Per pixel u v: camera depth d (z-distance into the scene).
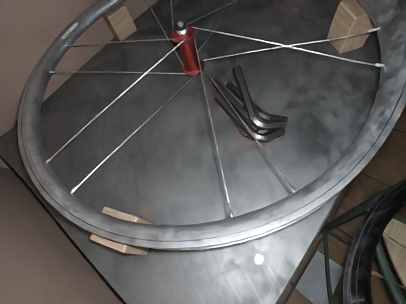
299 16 0.501
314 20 0.486
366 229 0.342
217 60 0.484
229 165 0.369
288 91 0.413
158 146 0.412
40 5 0.470
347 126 0.360
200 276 0.304
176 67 0.498
